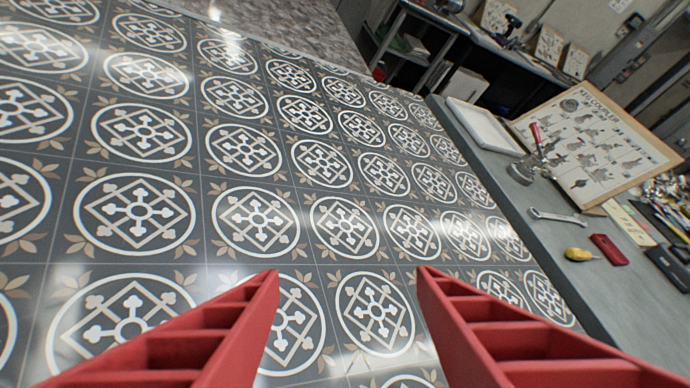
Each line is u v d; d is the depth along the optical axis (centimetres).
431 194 88.9
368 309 56.0
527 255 91.2
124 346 6.5
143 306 41.1
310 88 96.3
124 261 43.4
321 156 77.6
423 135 110.8
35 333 34.9
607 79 479.8
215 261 49.1
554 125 141.7
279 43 155.4
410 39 328.9
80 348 35.8
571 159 132.9
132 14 79.9
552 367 5.5
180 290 44.3
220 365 5.9
